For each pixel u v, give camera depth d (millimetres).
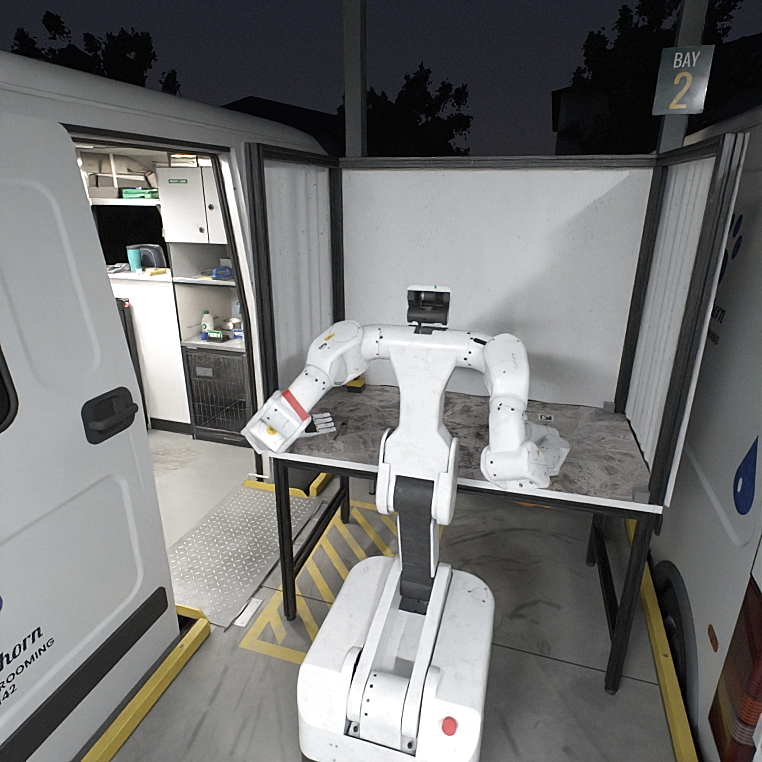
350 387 2341
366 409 2168
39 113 1522
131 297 3436
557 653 1944
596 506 1573
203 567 2365
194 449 3461
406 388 1432
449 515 1464
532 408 2189
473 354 1360
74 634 1583
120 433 1666
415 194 2120
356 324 1441
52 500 1450
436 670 1422
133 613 1807
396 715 1350
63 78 1609
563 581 2305
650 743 1628
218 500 2892
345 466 1756
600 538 2254
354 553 2475
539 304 2140
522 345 1307
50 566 1475
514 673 1862
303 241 1973
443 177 2069
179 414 3639
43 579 1457
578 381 2197
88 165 3507
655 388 1747
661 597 2254
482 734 1512
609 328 2093
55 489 1456
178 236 3093
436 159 2011
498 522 2715
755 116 2105
